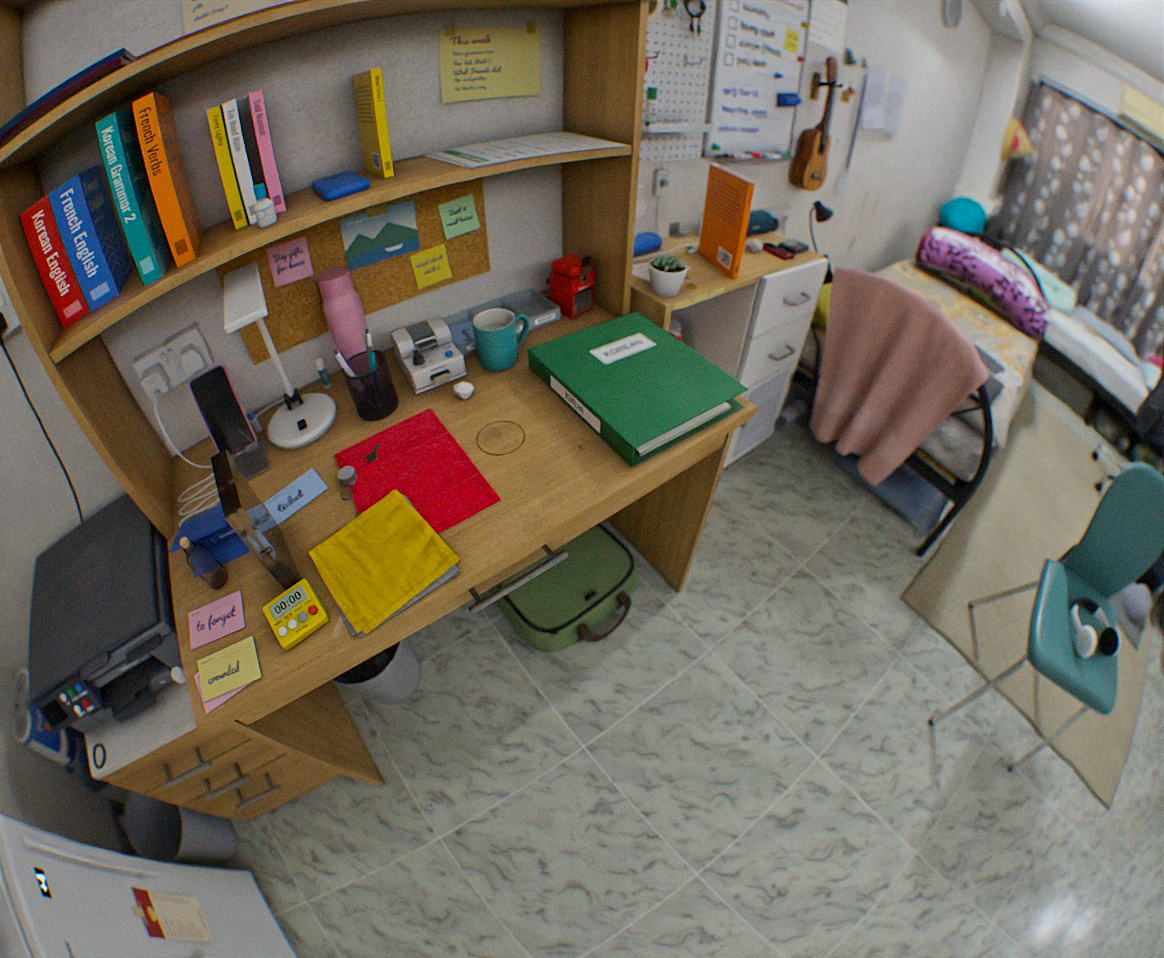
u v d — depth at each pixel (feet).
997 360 5.174
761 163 4.271
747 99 3.543
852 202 5.847
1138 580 4.182
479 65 2.182
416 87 2.075
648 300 3.325
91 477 1.992
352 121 1.995
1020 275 5.816
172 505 2.139
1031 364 5.948
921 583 4.640
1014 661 3.879
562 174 3.097
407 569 1.973
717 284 3.493
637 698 3.924
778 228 4.985
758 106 3.671
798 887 2.706
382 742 3.501
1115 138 4.463
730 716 3.802
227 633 1.687
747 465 5.830
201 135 1.471
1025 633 4.094
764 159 3.976
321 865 2.642
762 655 4.192
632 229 2.898
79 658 1.332
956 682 3.836
